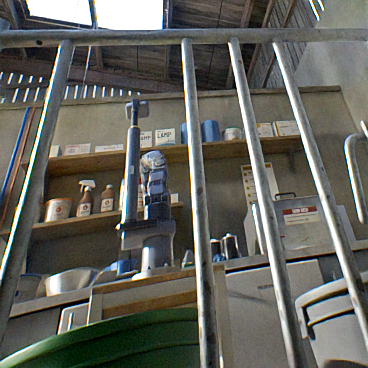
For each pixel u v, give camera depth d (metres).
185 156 2.678
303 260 1.944
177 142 2.843
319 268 1.850
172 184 2.624
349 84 3.317
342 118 3.253
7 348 1.558
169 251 1.358
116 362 0.442
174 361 0.469
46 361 0.446
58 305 1.641
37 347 0.450
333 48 3.599
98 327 0.450
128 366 0.443
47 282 1.775
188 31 0.730
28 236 0.467
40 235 2.233
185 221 2.478
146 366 0.450
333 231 0.525
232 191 2.658
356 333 0.528
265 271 1.800
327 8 3.720
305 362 0.428
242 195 2.650
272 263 0.485
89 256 2.278
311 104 3.301
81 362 0.440
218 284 1.181
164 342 0.470
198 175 0.540
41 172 0.515
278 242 0.499
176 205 2.329
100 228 2.343
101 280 1.751
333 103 3.350
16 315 1.602
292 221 2.076
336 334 0.544
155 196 1.473
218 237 2.446
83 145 2.560
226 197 2.623
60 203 2.298
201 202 0.516
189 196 2.587
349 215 2.687
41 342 0.452
